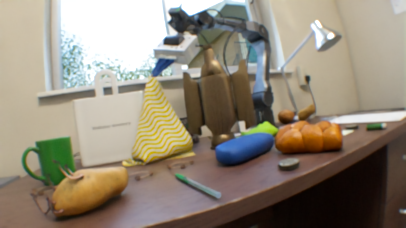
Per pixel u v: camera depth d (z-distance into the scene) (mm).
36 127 713
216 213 206
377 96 1158
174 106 883
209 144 663
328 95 1194
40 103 721
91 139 549
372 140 310
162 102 545
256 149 373
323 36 746
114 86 573
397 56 963
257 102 785
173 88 884
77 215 218
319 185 584
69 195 206
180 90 893
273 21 1092
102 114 560
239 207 214
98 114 557
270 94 766
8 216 213
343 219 493
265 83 769
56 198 203
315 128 327
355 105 1303
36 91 716
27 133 700
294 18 1133
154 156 487
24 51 701
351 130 441
